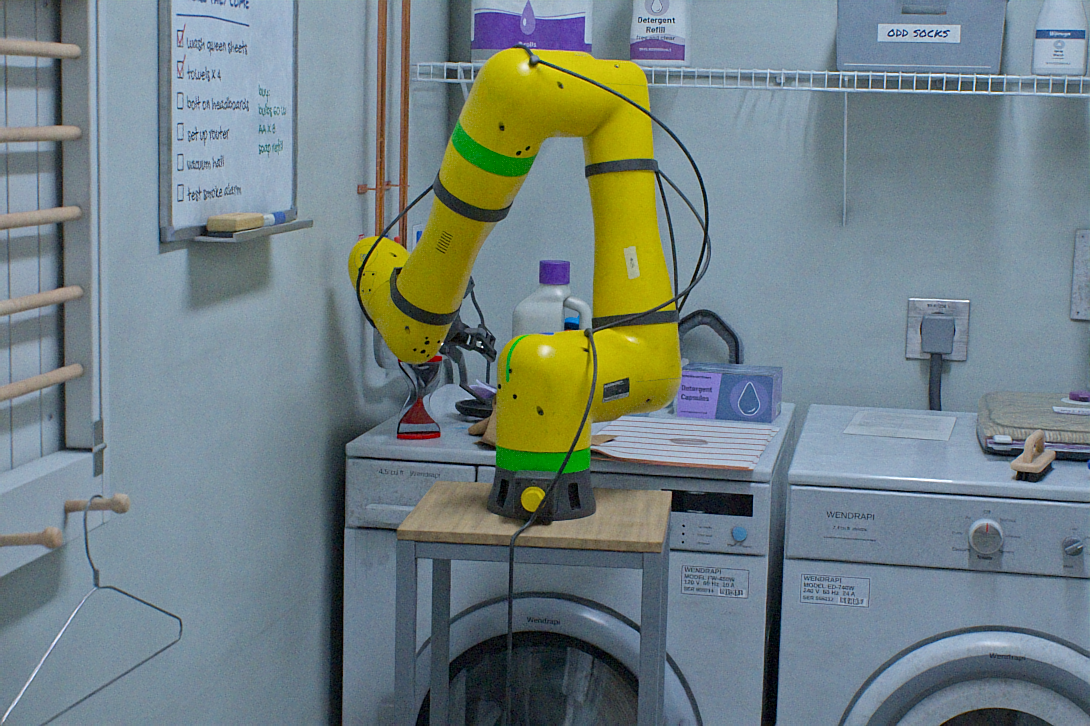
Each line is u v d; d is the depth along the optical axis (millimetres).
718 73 3434
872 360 3608
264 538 2728
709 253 2670
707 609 2918
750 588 2900
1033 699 2801
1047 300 3531
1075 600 2809
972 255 3546
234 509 2595
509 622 2486
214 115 2421
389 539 3001
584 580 2949
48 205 1962
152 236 2261
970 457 3006
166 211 2274
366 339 3203
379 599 3018
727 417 3304
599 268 2720
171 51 2259
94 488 2012
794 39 3554
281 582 2815
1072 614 2812
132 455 2235
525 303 3398
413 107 3431
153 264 2268
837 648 2887
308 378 2895
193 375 2417
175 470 2372
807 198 3590
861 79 3541
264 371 2690
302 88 2794
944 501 2822
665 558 2790
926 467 2913
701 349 3668
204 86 2382
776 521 3068
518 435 2582
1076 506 2786
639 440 3069
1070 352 3536
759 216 3612
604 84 2656
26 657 1983
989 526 2792
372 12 3138
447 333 2859
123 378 2197
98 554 2152
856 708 2866
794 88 3263
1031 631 2833
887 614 2865
